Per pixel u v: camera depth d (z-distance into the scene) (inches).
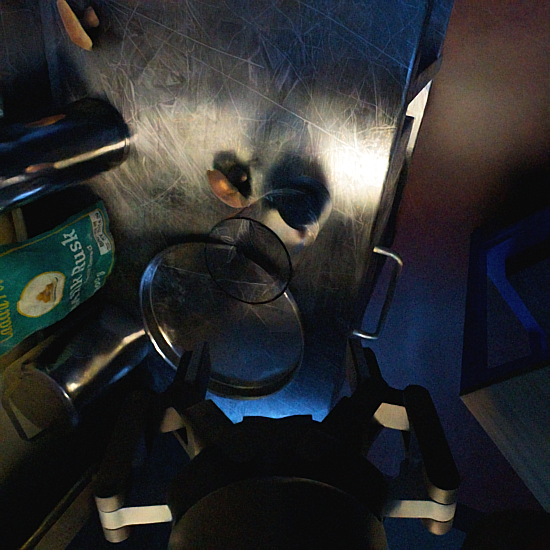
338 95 18.32
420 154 50.49
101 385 25.41
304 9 17.37
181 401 8.42
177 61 20.05
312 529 5.11
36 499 32.68
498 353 57.80
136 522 6.94
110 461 7.20
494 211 50.43
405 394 8.52
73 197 25.72
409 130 24.16
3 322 20.62
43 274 21.46
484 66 44.78
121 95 21.78
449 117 47.85
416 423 7.85
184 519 5.77
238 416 29.09
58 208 25.32
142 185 23.69
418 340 61.03
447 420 65.17
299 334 24.37
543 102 44.40
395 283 24.87
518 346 56.45
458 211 51.78
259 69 18.96
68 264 22.69
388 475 74.12
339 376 25.29
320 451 6.94
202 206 22.97
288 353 25.23
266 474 6.99
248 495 5.48
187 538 5.42
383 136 18.42
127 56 20.78
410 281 57.65
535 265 41.69
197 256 24.45
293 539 4.96
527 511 17.79
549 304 42.82
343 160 19.42
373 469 7.06
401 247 56.07
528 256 43.55
